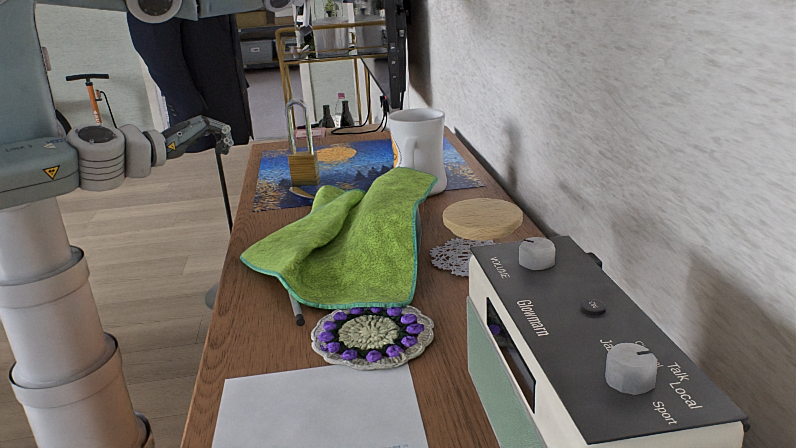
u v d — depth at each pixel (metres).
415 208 0.751
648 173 0.580
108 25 3.956
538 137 0.855
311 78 4.269
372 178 1.061
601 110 0.659
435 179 0.867
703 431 0.312
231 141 0.808
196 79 1.940
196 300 2.378
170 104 1.912
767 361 0.448
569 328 0.392
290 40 7.285
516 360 0.393
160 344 2.116
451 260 0.765
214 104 1.986
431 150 0.941
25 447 1.698
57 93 4.063
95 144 0.680
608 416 0.318
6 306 0.783
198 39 1.897
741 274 0.465
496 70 1.011
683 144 0.519
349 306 0.666
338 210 0.836
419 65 1.704
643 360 0.332
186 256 2.741
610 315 0.402
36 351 0.813
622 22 0.596
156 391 1.884
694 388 0.334
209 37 1.914
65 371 0.834
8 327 0.806
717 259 0.492
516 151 0.956
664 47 0.531
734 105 0.452
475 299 0.493
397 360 0.579
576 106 0.720
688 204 0.522
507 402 0.425
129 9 0.927
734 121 0.454
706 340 0.519
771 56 0.411
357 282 0.712
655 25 0.541
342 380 0.564
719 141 0.473
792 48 0.393
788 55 0.396
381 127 2.618
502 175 1.044
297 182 1.046
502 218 0.643
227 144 0.805
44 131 0.706
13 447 1.701
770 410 0.451
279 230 0.824
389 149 1.211
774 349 0.440
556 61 0.763
